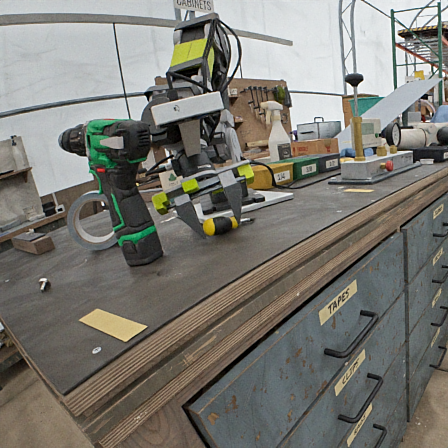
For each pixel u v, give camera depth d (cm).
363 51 622.3
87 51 196.3
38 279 39.2
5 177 146.0
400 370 92.7
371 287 64.6
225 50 50.7
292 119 484.2
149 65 257.0
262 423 39.9
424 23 811.9
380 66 704.2
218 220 45.4
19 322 27.0
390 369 84.2
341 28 523.9
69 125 206.5
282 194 66.4
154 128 35.8
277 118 103.6
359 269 58.6
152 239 38.9
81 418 19.9
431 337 122.5
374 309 67.9
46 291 34.3
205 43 43.4
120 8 205.2
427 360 123.1
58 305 30.0
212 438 32.1
